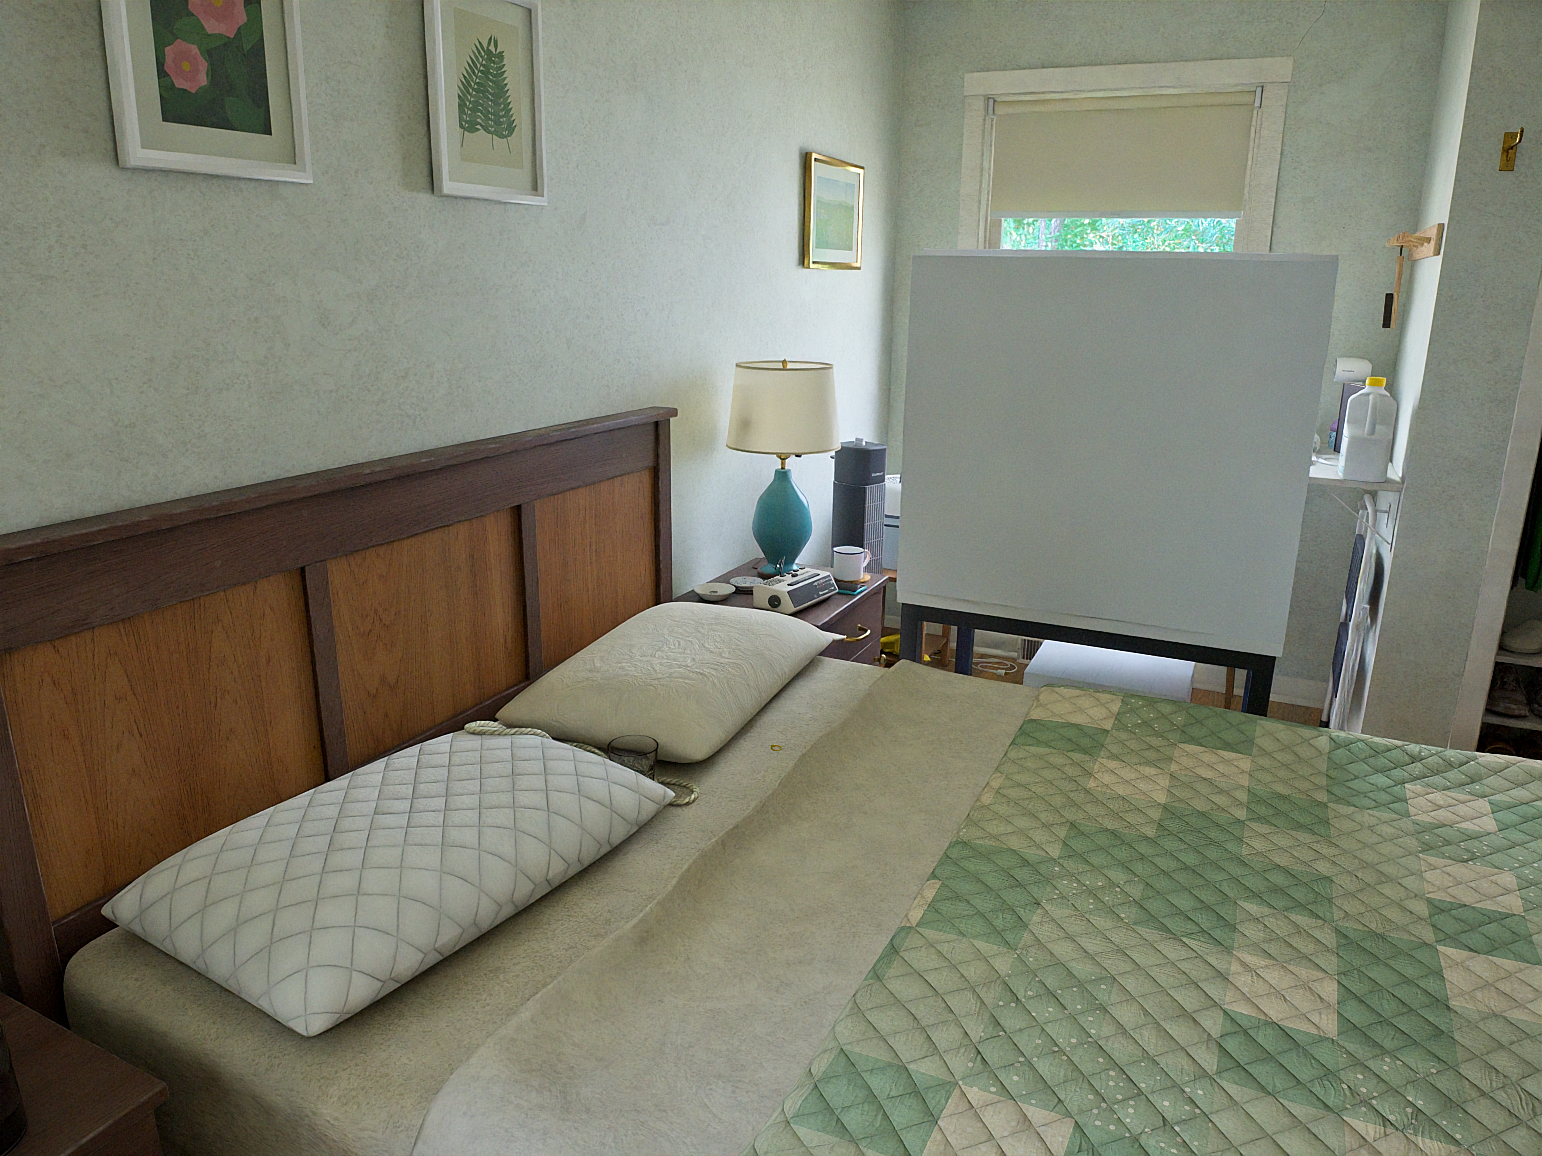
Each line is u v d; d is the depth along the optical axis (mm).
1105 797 1754
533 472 2091
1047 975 1299
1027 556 2358
